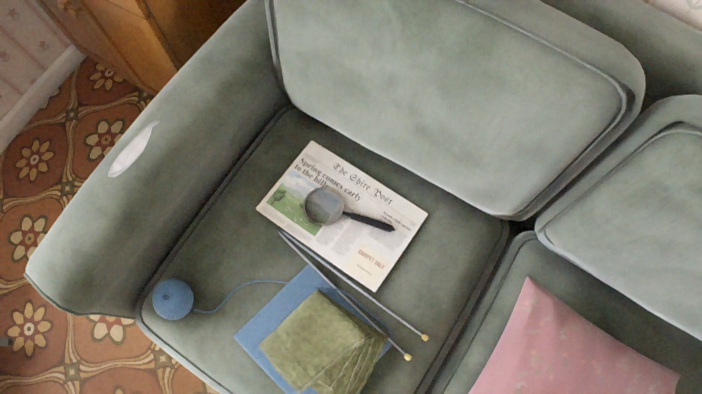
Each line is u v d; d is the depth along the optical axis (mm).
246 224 811
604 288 757
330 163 844
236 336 730
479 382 630
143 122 721
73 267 632
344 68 633
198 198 857
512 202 681
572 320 633
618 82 423
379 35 536
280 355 689
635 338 710
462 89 526
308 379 674
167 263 816
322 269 783
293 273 777
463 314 772
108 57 1287
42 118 1442
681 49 456
